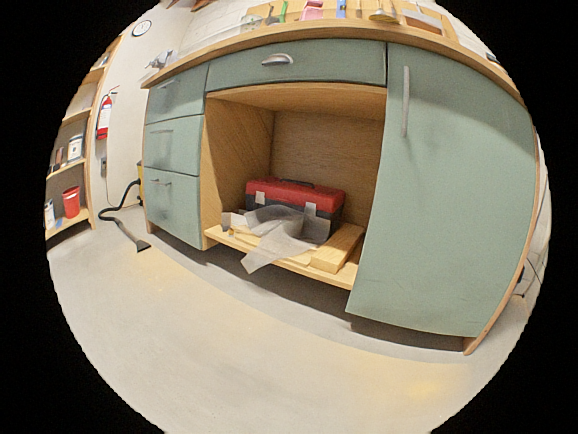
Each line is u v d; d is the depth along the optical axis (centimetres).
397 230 48.2
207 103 66.9
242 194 101.5
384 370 47.1
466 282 41.6
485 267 38.1
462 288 42.4
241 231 83.2
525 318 36.6
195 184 75.0
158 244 99.8
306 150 109.1
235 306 70.5
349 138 97.9
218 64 57.8
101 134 94.5
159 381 32.2
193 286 76.0
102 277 60.9
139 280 69.6
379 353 54.1
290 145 112.2
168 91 72.5
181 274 81.3
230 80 57.5
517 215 30.2
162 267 82.4
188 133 71.0
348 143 98.8
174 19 100.1
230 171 89.9
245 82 55.5
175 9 87.2
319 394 40.4
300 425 30.0
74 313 30.1
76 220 76.1
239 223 89.7
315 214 83.9
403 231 47.6
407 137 41.8
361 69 41.4
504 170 30.6
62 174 67.1
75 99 47.5
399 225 47.7
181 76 67.0
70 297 35.2
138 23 58.5
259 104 85.3
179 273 81.1
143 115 138.3
